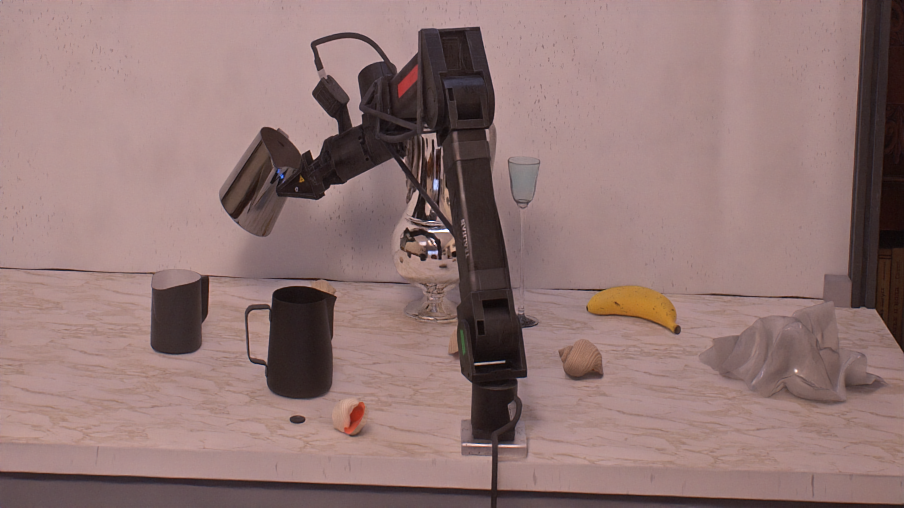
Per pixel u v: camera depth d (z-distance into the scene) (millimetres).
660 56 3252
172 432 2641
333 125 3270
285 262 3303
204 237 3297
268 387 2815
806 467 2609
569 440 2668
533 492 2607
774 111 3271
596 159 3284
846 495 2598
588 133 3278
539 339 3057
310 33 3254
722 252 3306
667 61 3253
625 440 2675
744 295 3310
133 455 2590
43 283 3228
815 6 3247
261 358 2928
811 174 3286
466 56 2773
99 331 3015
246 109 3262
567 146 3278
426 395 2809
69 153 3281
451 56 2758
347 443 2628
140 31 3253
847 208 3291
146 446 2592
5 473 2603
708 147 3279
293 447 2608
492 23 3247
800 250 3306
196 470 2592
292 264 3305
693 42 3252
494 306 2641
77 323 3047
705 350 3038
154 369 2867
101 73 3258
